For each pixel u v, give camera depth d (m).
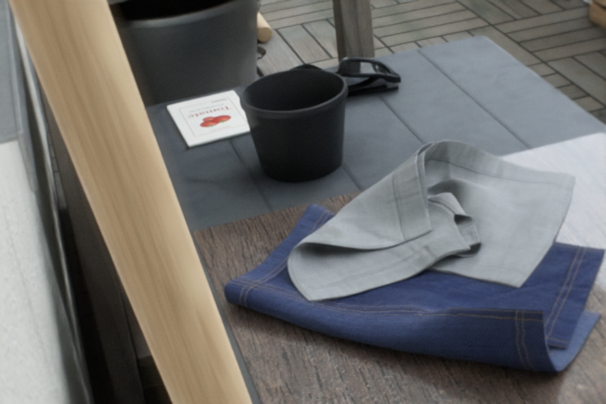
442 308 0.807
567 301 0.807
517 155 1.030
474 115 1.120
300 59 2.789
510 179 0.985
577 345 0.760
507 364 0.737
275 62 1.607
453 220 0.900
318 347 0.799
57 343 1.059
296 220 0.968
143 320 0.315
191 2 1.473
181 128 1.163
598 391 0.719
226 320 0.844
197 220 0.990
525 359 0.724
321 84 1.069
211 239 0.955
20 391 0.598
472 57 1.259
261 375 0.777
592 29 2.752
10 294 0.681
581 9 2.889
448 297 0.825
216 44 1.377
